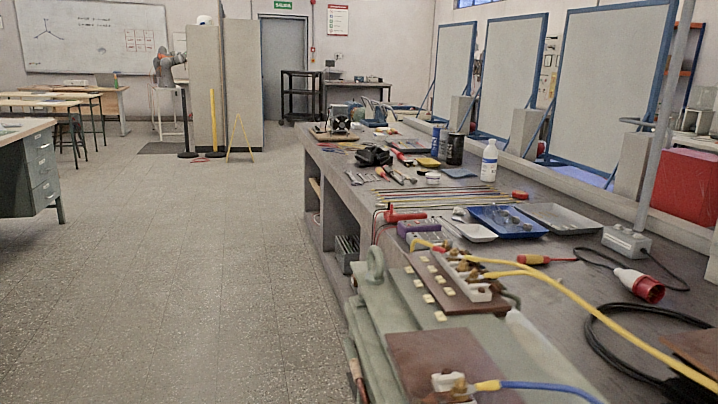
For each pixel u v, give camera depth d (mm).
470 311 509
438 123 4190
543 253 1446
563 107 2485
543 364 448
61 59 8574
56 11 8339
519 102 2870
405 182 2196
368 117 6363
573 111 2413
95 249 3398
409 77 10331
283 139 7906
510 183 2250
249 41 6371
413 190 2070
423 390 383
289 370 2189
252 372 2166
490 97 3195
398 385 491
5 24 8227
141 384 2062
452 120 3452
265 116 9945
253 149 6823
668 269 1366
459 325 489
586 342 994
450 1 9302
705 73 4318
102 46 8675
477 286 528
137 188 4886
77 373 2115
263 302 2770
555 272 1319
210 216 4154
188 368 2176
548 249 1478
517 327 508
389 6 9775
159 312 2625
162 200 4536
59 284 2887
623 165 1933
